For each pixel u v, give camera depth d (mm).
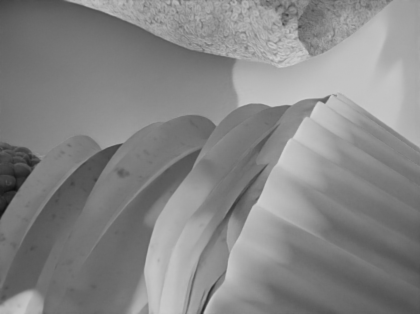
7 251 128
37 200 129
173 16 240
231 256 106
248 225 108
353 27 248
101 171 133
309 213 111
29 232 124
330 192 113
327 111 122
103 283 116
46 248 125
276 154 115
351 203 113
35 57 263
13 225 128
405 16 256
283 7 227
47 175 132
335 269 108
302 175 114
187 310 106
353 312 106
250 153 116
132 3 245
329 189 113
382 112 236
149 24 247
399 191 116
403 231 113
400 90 240
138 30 265
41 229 125
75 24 270
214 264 108
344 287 108
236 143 120
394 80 242
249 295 106
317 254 108
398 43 250
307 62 250
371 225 111
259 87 246
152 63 256
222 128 127
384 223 113
